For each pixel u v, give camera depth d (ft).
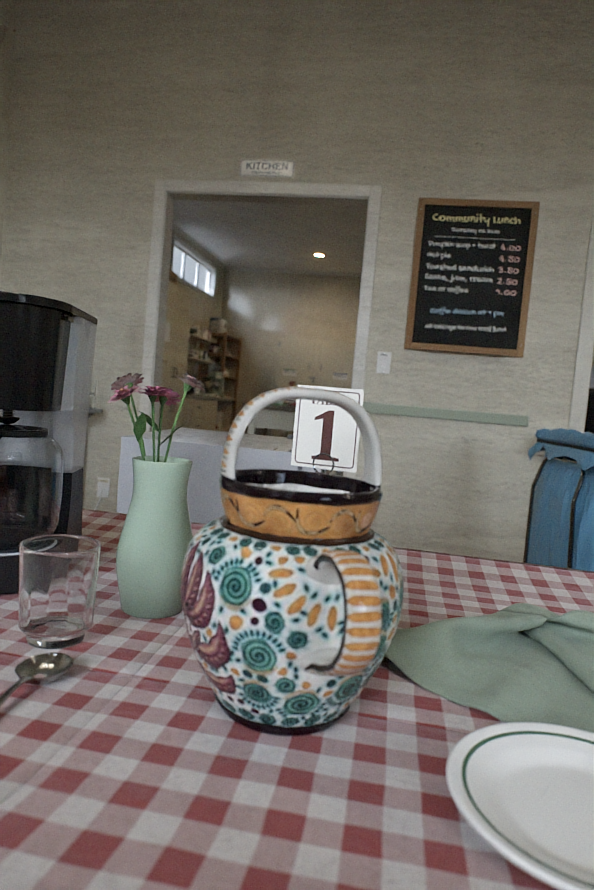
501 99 10.063
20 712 1.472
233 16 10.730
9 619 2.029
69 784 1.214
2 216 11.644
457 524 10.556
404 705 1.677
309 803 1.229
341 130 10.525
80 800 1.166
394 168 10.411
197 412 24.491
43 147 11.462
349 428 2.052
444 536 10.604
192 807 1.180
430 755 1.442
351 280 31.397
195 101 10.927
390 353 10.562
